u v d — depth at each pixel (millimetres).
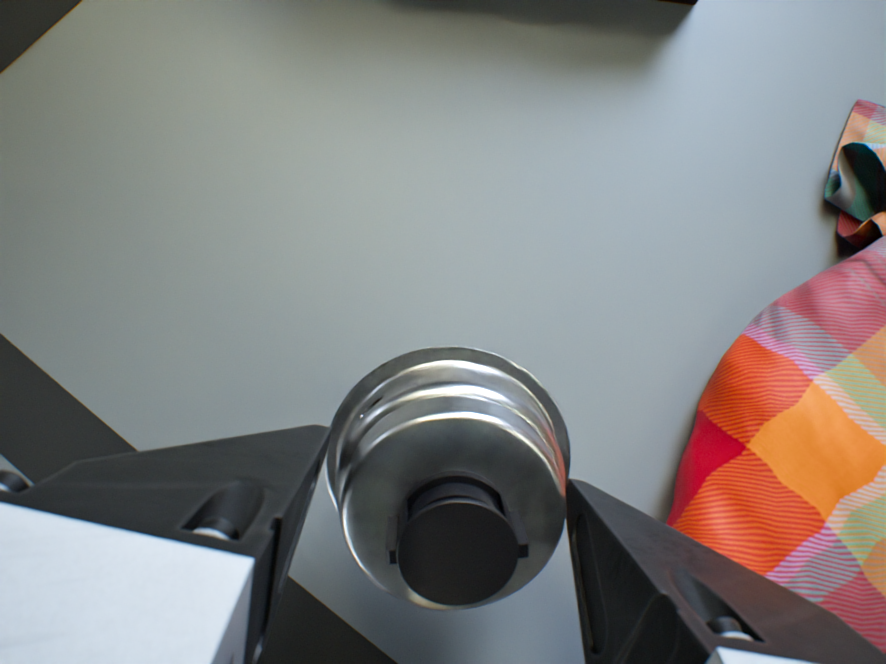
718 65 206
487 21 204
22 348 171
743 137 201
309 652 158
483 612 163
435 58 200
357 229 185
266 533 74
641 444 176
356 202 187
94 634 53
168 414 170
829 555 140
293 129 191
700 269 189
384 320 179
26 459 165
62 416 168
